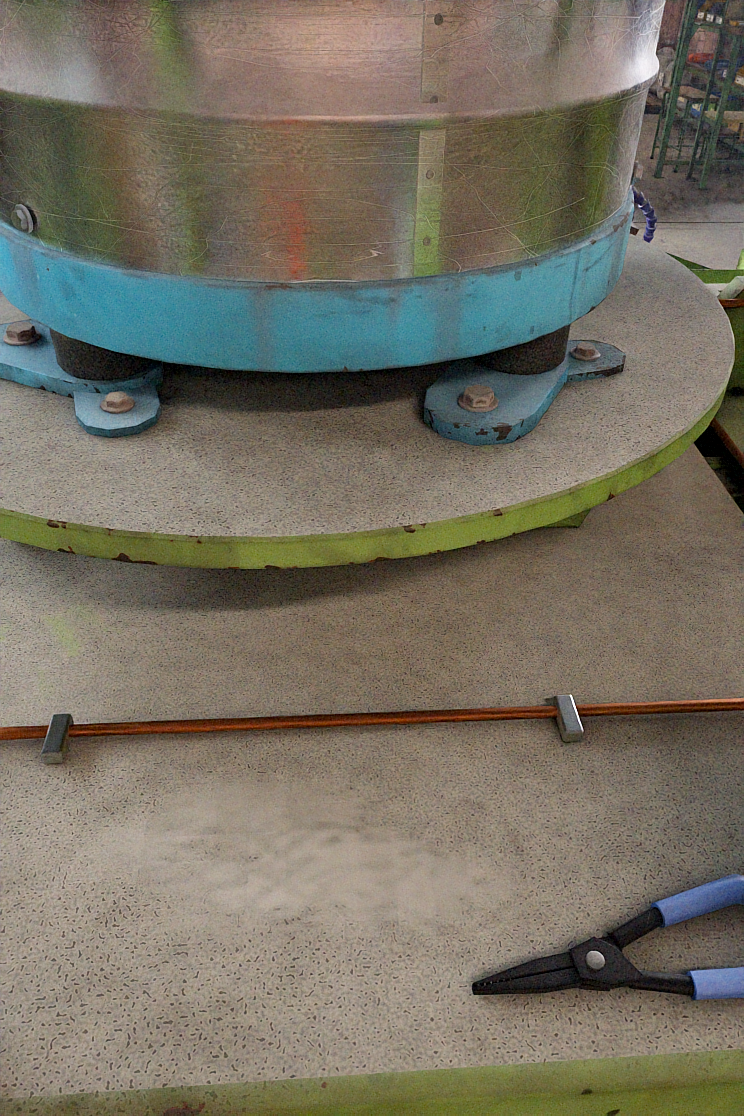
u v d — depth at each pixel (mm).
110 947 398
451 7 393
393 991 385
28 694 521
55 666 541
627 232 590
